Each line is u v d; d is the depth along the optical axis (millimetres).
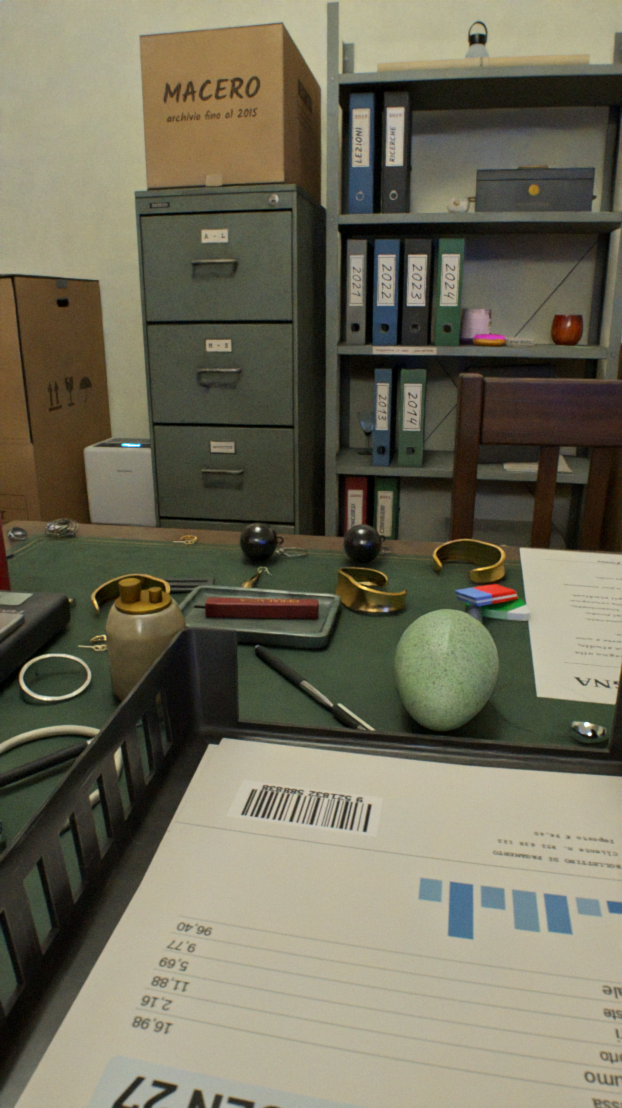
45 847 240
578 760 362
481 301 2486
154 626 413
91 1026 220
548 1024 220
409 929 257
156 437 2206
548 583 616
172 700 360
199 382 2125
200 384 2127
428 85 2033
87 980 236
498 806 323
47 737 394
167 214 2198
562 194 2051
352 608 559
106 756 286
